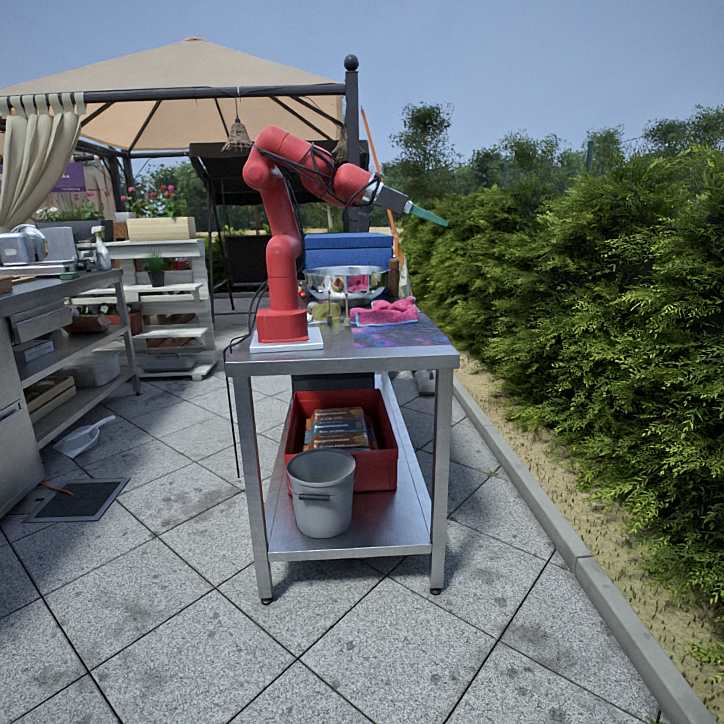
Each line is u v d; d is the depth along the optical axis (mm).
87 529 1761
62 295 2281
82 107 3256
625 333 1739
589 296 2124
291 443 1756
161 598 1428
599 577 1377
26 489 1866
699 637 1240
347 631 1304
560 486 1986
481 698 1103
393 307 1612
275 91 3261
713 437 1404
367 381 2166
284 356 1181
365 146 4637
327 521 1374
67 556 1614
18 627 1316
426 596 1423
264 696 1120
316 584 1478
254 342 1257
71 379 2576
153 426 2661
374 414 2182
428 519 1475
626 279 1896
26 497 1972
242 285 5349
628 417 1988
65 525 1785
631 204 1902
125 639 1281
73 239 2595
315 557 1353
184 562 1584
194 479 2102
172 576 1519
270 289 1249
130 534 1731
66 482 2087
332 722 1057
